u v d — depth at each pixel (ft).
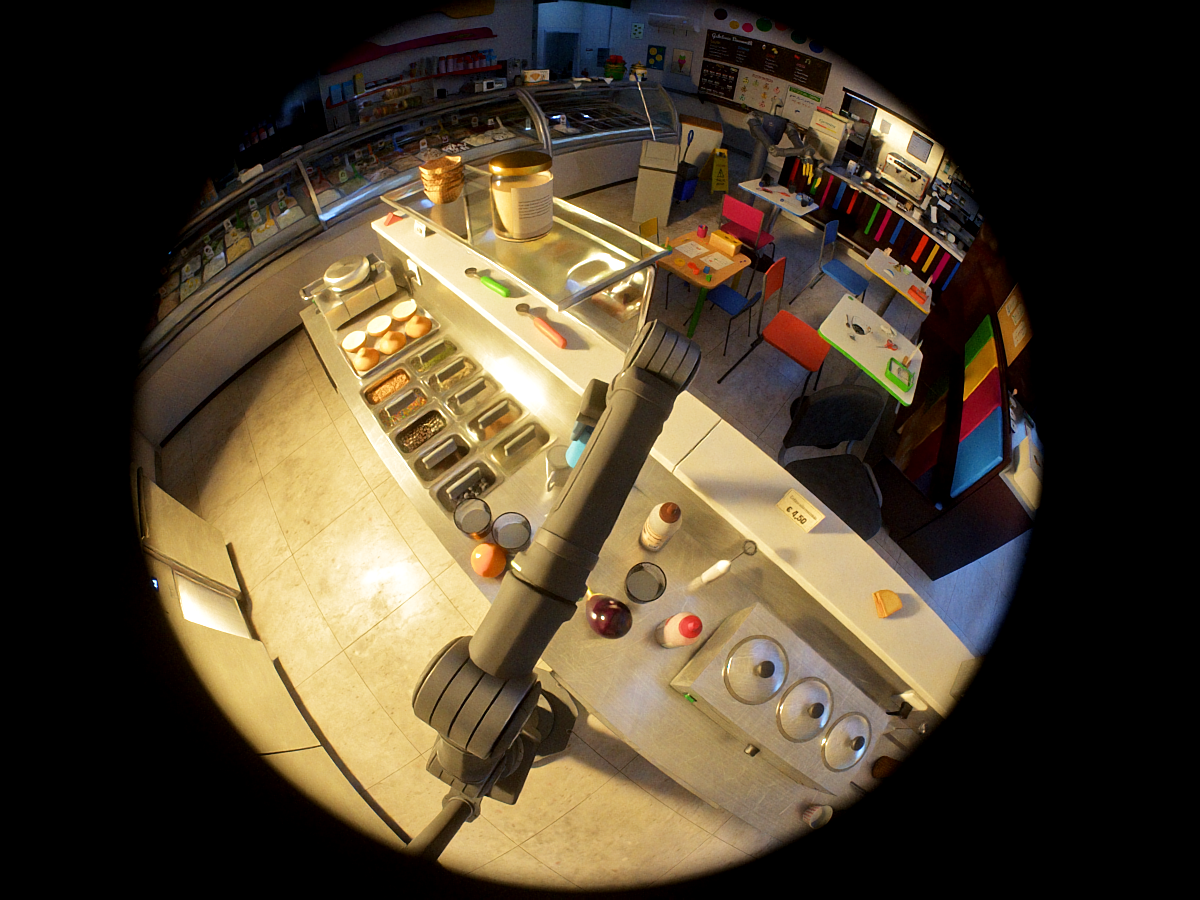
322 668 4.389
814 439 4.956
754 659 1.958
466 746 0.839
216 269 5.924
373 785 3.465
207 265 6.007
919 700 1.698
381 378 3.708
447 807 1.661
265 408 6.921
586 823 3.513
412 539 5.744
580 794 3.795
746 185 8.735
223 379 6.876
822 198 11.547
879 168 12.738
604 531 1.174
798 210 8.220
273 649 4.360
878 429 6.916
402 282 4.614
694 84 16.782
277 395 7.130
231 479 5.912
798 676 1.913
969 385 5.773
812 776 1.501
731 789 1.870
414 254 3.786
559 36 23.539
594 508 1.164
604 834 3.403
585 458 1.230
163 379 5.266
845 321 5.586
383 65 10.275
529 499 3.103
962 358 7.161
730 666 1.961
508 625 1.018
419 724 4.186
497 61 13.485
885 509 5.856
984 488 3.880
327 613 4.898
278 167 5.658
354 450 6.530
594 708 2.259
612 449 1.213
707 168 13.438
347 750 3.715
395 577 5.380
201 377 6.265
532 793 3.764
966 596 5.180
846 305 5.874
